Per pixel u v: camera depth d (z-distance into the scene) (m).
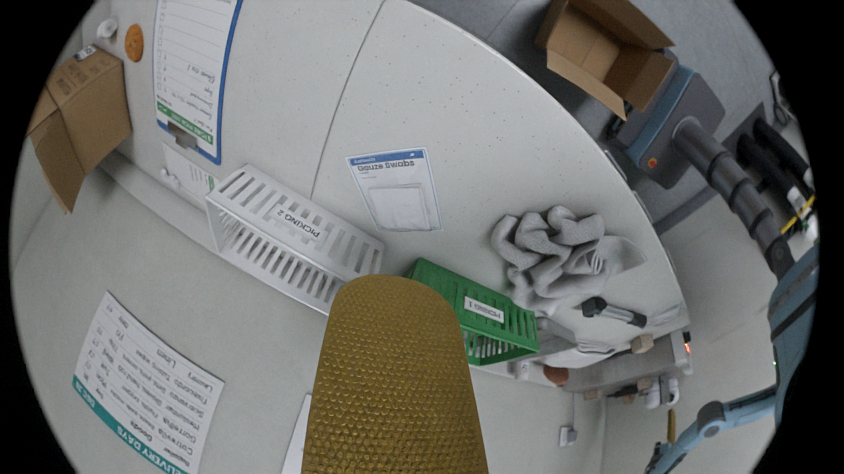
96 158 0.193
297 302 0.549
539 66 0.739
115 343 0.235
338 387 0.113
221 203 0.276
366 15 0.154
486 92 0.198
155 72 0.177
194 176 0.382
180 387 0.303
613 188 0.231
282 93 0.231
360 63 0.197
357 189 0.337
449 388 0.131
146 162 0.375
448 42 0.167
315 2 0.142
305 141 0.286
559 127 0.203
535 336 0.440
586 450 0.717
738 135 0.377
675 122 0.488
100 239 0.282
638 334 0.499
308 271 0.581
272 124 0.269
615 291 0.378
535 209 0.293
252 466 0.303
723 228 0.589
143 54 0.141
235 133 0.286
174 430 0.243
